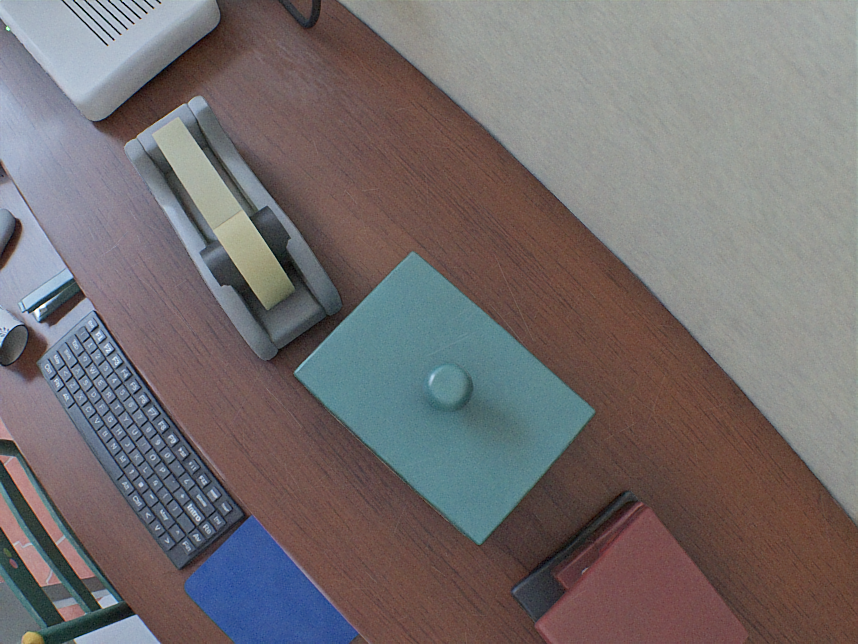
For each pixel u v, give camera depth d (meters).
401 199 0.431
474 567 0.374
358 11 0.466
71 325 1.034
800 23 0.194
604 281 0.418
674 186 0.326
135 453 0.967
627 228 0.394
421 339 0.331
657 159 0.322
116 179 0.434
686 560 0.329
